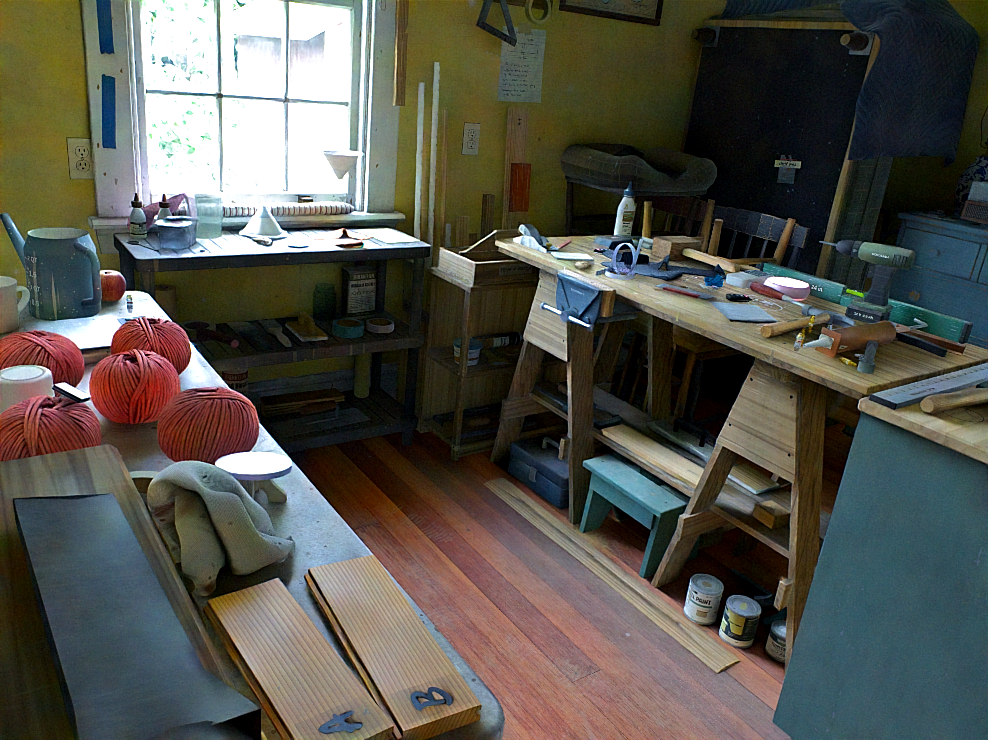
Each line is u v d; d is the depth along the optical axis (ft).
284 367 9.535
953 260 9.703
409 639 2.699
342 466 8.922
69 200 7.647
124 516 1.056
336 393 9.580
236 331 8.530
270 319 8.959
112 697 0.715
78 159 7.554
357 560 3.089
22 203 7.439
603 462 7.920
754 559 7.965
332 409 9.441
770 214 10.519
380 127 9.085
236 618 2.713
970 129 10.860
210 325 8.378
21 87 7.123
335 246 8.230
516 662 6.254
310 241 8.331
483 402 10.296
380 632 2.718
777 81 10.191
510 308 10.001
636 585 7.308
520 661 6.269
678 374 12.210
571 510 8.228
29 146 7.313
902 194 11.726
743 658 6.558
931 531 4.752
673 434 8.101
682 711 5.938
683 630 6.770
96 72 7.348
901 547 4.919
